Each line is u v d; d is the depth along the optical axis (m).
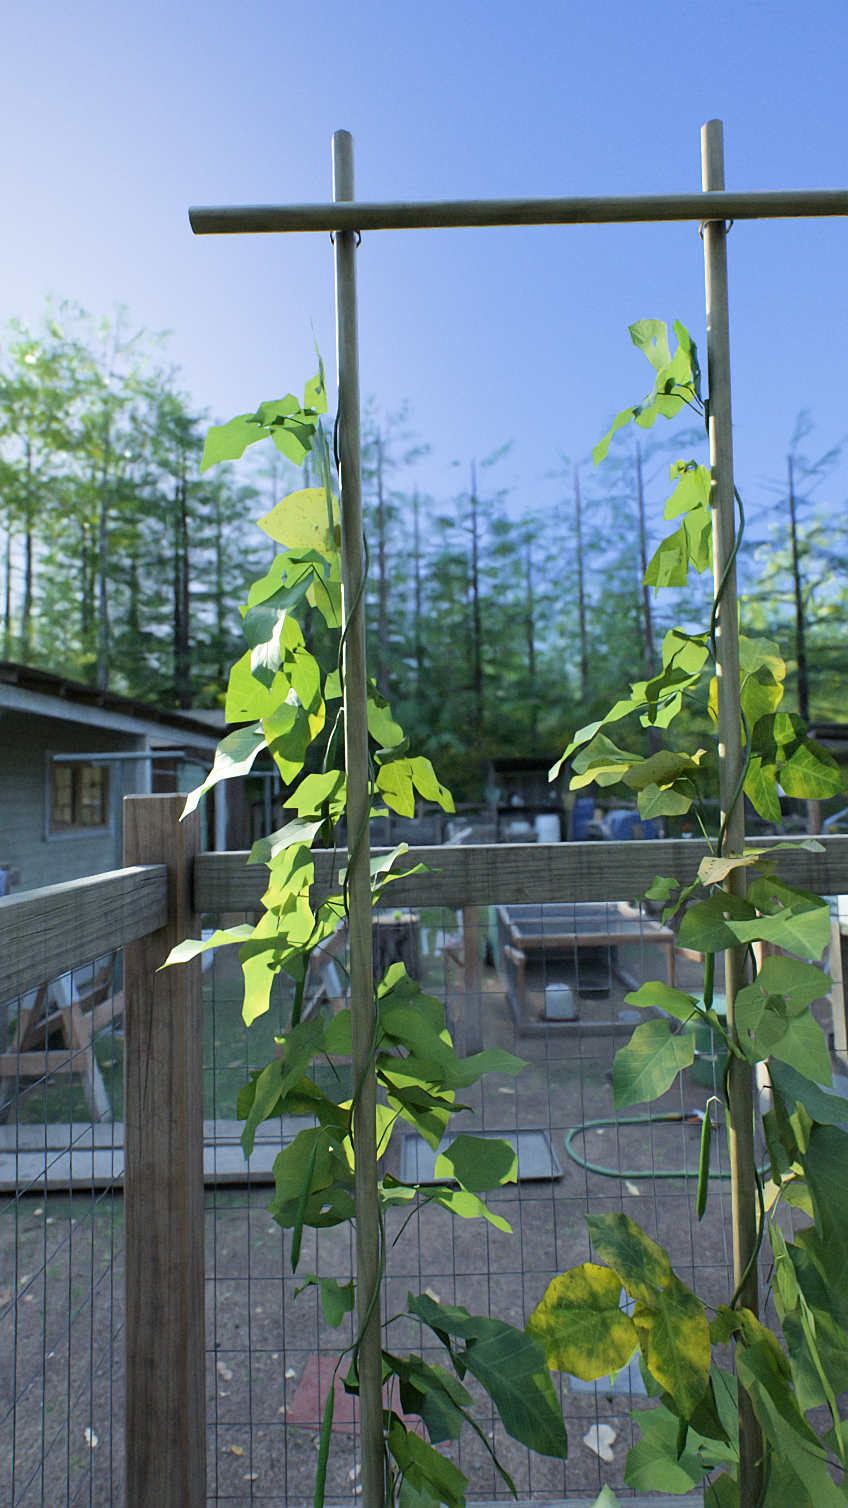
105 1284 1.976
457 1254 2.061
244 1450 1.459
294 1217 0.672
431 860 0.956
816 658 13.390
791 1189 0.701
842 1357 0.544
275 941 0.592
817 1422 1.486
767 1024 0.595
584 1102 3.041
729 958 0.636
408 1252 2.077
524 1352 0.588
